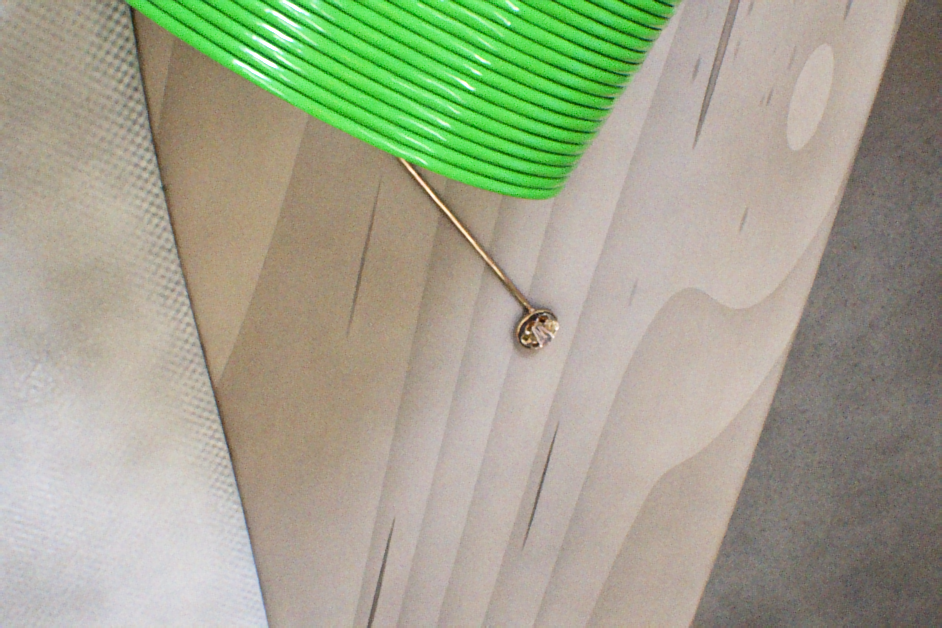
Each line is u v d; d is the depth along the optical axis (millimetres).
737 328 329
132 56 245
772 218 318
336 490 307
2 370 263
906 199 1604
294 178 269
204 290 273
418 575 327
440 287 293
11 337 261
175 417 282
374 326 291
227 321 278
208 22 176
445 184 282
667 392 330
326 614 322
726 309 325
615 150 293
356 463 306
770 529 1775
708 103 297
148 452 283
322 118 178
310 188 272
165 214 261
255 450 295
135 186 256
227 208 267
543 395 316
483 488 322
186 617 306
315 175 271
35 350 264
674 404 332
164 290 268
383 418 303
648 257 310
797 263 327
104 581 294
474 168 188
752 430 346
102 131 249
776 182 313
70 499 281
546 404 318
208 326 277
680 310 320
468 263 293
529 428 319
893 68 1510
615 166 295
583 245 302
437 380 304
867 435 1763
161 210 260
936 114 1563
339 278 283
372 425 303
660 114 293
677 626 369
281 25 174
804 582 1849
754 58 296
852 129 314
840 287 1628
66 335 265
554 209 295
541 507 332
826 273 1610
